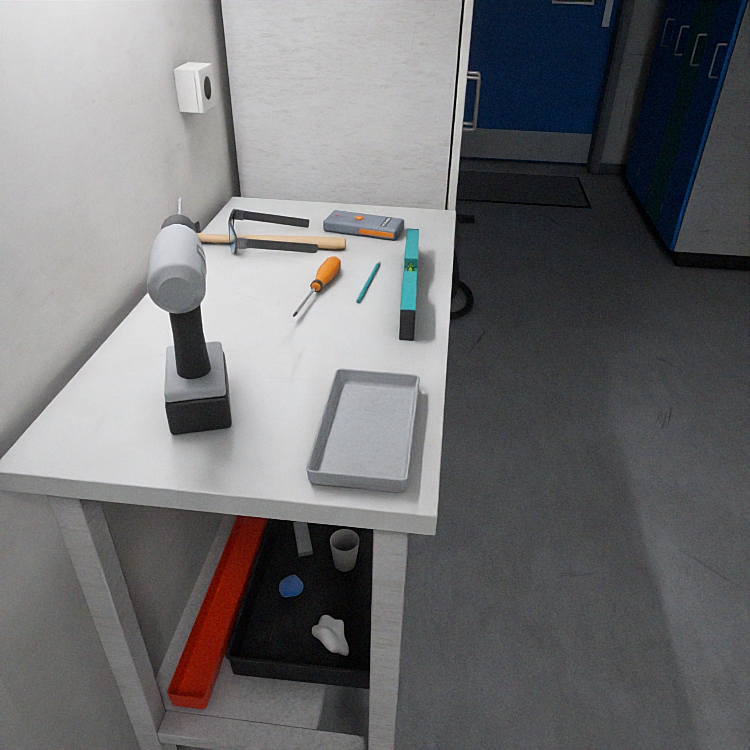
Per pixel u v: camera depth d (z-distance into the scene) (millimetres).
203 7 1246
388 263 1179
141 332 966
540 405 2346
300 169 1455
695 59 3152
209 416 768
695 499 1975
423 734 1387
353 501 694
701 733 1400
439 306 1050
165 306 669
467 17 1253
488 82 4472
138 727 1078
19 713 847
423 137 1385
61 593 923
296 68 1338
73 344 900
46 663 900
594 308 2951
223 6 1289
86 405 820
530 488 1999
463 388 2422
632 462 2106
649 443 2185
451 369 2524
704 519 1909
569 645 1565
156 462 737
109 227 969
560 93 4458
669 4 3629
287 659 1192
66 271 868
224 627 1243
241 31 1311
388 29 1278
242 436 777
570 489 1999
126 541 1112
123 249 1017
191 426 771
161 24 1080
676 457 2130
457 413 2298
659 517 1912
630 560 1780
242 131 1423
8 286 755
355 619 1263
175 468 730
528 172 4556
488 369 2529
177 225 742
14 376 779
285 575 1345
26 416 809
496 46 4344
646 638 1585
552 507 1936
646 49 4112
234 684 1154
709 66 2966
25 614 842
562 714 1428
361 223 1268
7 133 731
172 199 1180
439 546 1806
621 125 4379
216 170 1387
